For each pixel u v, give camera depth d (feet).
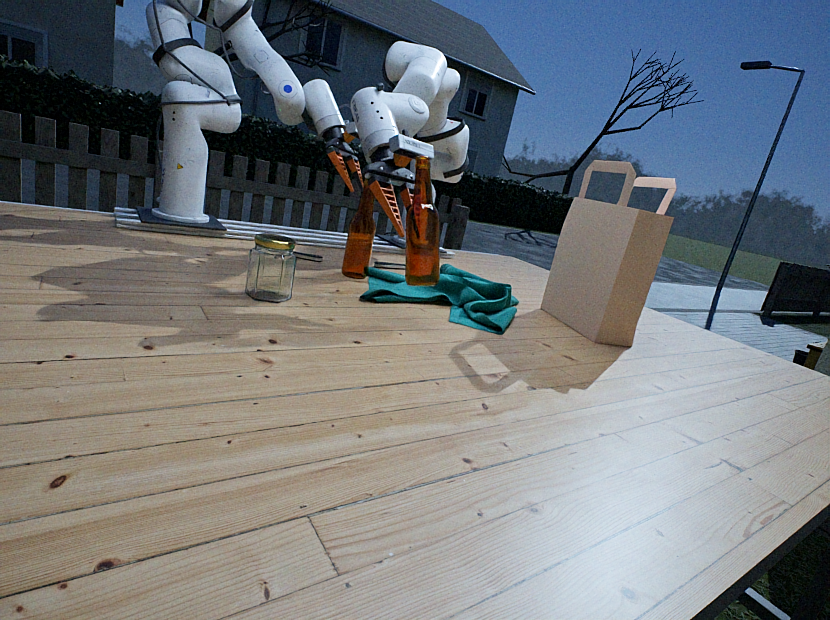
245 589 0.906
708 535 1.384
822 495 1.773
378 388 1.834
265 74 3.635
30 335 1.652
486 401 1.929
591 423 1.943
